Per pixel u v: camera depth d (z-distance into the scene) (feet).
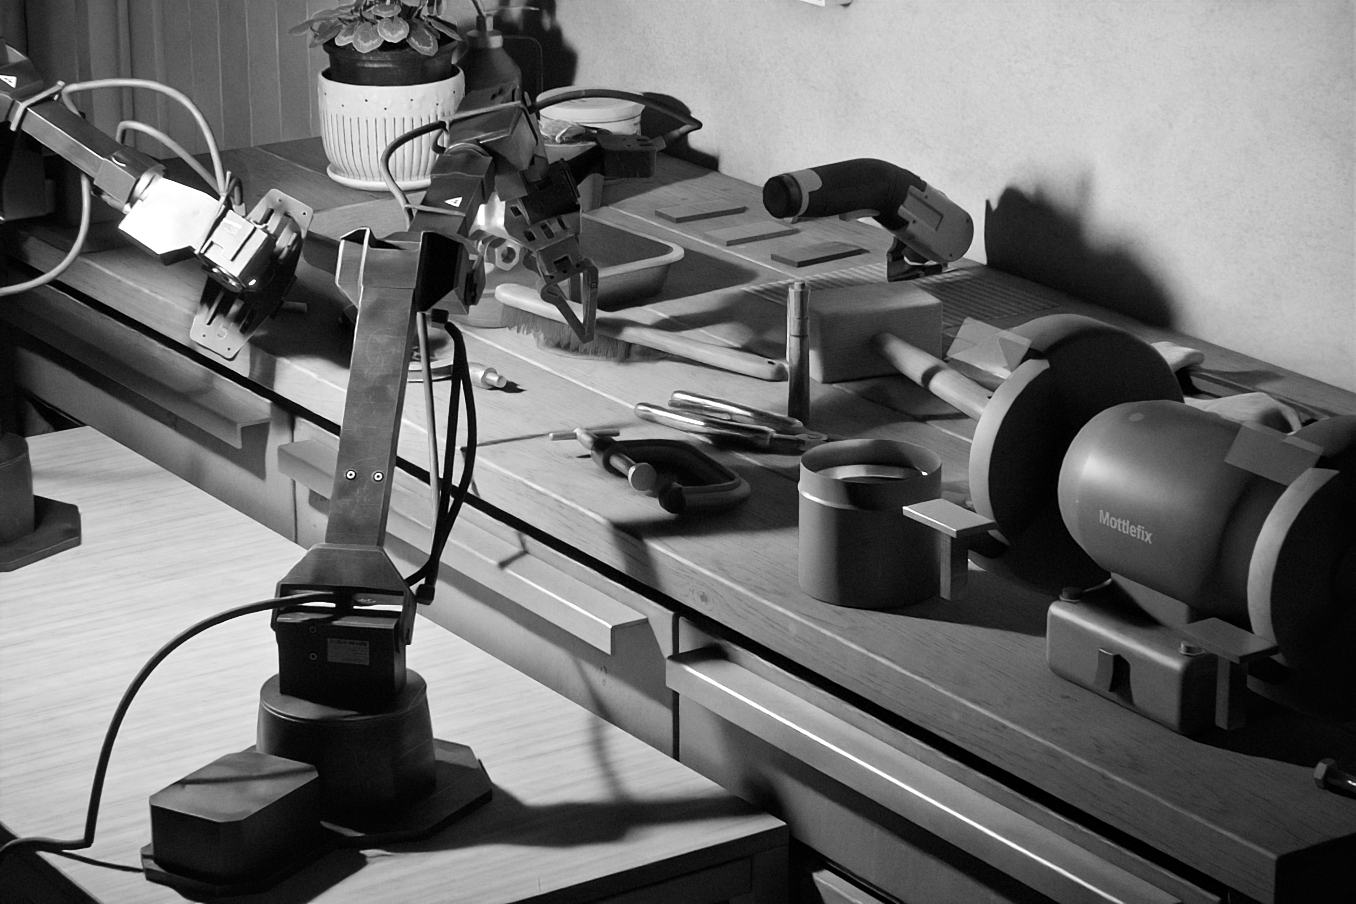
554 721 9.438
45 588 10.394
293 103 15.731
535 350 10.594
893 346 10.161
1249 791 7.548
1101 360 8.215
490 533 9.867
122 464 11.454
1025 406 8.190
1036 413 8.214
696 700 8.920
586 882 8.513
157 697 9.607
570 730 9.381
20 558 10.546
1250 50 10.300
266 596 10.324
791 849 12.537
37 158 11.621
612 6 13.041
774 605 8.601
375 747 8.775
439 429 9.888
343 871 8.570
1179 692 7.779
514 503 9.544
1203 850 7.427
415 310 9.170
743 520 9.170
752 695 8.756
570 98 10.189
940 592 8.266
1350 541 7.544
